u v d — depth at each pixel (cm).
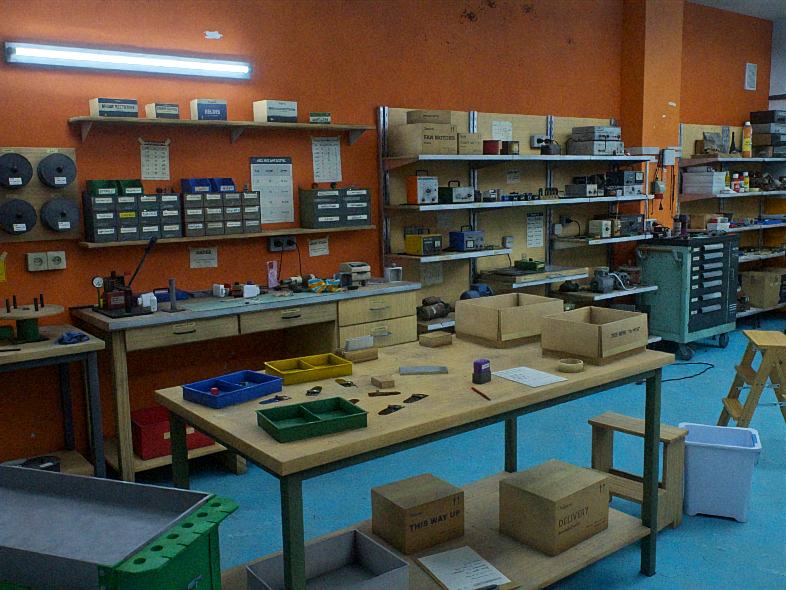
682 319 597.1
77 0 366.1
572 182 600.1
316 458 179.6
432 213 513.9
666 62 629.3
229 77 414.0
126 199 373.6
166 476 386.6
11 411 366.8
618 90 629.1
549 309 296.2
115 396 341.6
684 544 304.9
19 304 364.1
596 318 288.8
